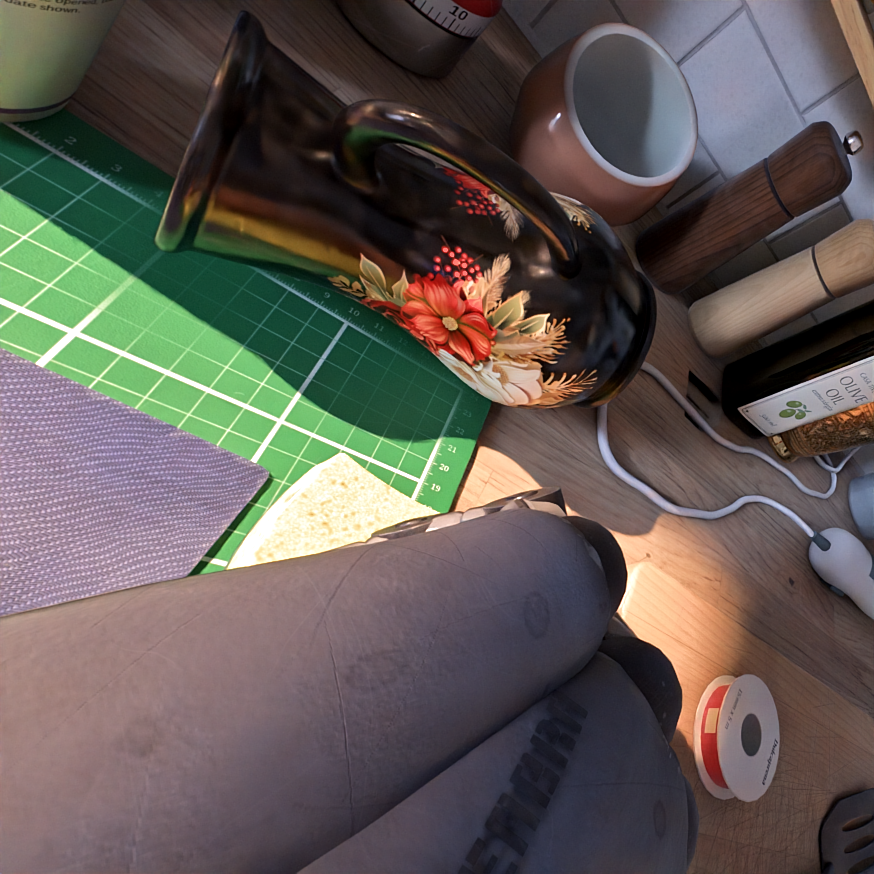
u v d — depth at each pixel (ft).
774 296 1.284
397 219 0.526
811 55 1.142
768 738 0.995
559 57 0.910
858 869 1.249
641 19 1.129
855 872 1.234
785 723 1.160
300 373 0.609
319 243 0.498
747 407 1.389
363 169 0.469
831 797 1.237
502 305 0.598
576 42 0.905
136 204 0.529
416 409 0.713
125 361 0.492
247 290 0.588
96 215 0.502
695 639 0.983
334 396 0.632
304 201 0.468
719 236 1.196
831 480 2.004
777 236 1.490
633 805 0.164
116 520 0.456
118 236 0.511
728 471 1.378
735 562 1.286
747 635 1.130
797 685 1.248
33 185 0.473
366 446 0.647
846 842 1.203
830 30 1.104
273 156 0.441
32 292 0.456
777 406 1.371
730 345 1.408
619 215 1.058
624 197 1.018
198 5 0.634
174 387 0.515
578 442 0.958
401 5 0.771
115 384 0.482
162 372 0.511
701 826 0.865
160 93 0.578
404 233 0.533
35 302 0.455
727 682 1.022
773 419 1.424
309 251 0.500
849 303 1.640
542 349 0.633
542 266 0.603
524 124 0.943
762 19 1.103
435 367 0.753
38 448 0.432
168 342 0.520
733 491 1.372
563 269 0.586
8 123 0.471
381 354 0.693
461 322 0.601
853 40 0.933
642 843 0.165
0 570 0.398
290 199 0.461
